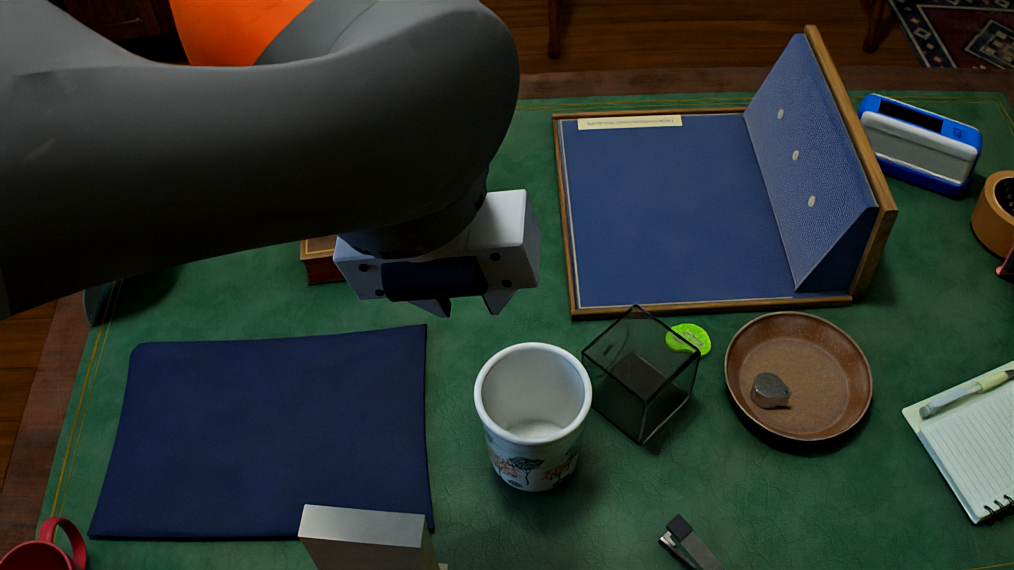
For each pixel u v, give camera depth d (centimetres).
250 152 30.6
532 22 251.2
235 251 34.6
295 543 77.2
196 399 85.1
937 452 77.4
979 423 78.9
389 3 33.6
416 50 32.9
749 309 89.8
